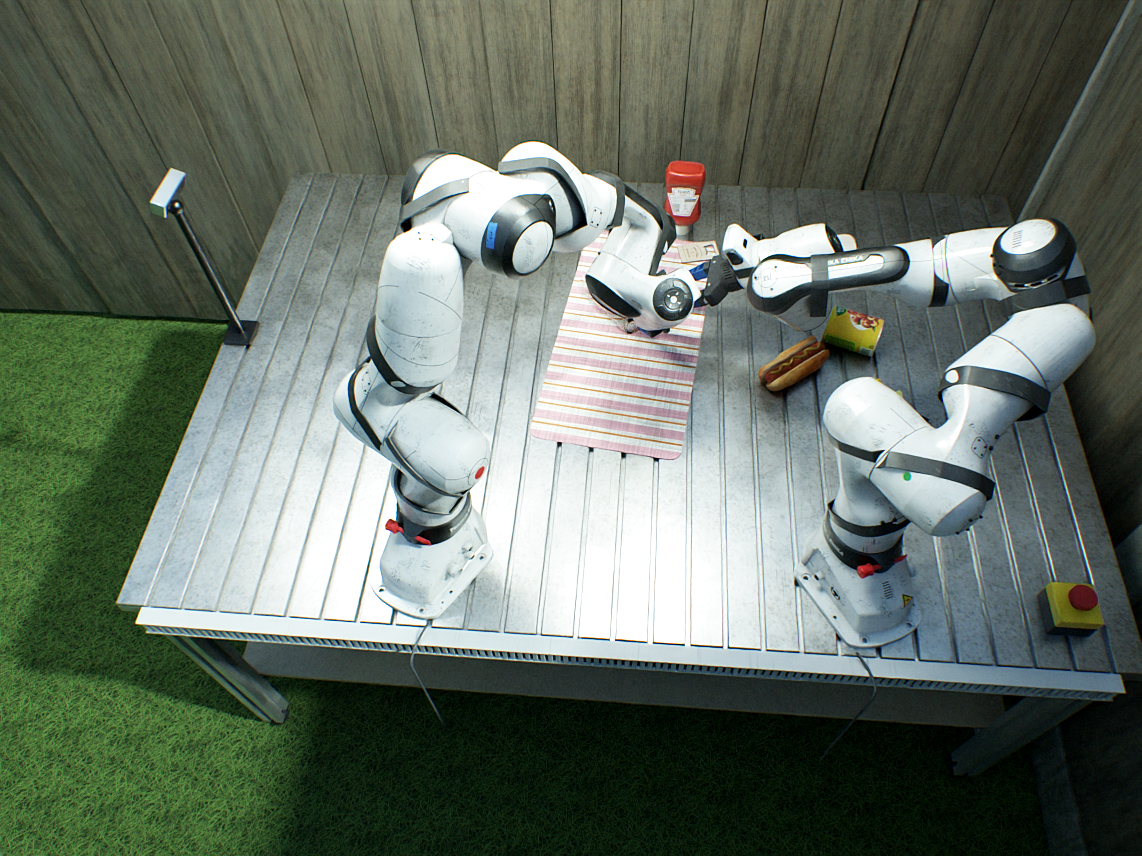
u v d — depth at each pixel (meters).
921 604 1.395
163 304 2.756
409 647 1.404
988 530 1.468
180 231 2.471
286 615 1.428
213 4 1.880
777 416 1.617
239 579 1.455
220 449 1.610
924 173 2.079
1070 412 1.604
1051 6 1.716
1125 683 1.629
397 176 2.050
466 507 1.367
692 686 1.853
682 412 1.627
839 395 1.186
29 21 1.954
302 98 2.062
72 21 1.942
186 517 1.528
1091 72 1.824
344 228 1.956
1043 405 1.110
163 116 2.139
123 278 2.664
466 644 1.382
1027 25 1.753
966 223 1.904
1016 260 1.146
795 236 1.478
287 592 1.439
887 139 2.011
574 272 1.849
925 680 1.328
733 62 1.887
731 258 1.520
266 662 1.910
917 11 1.754
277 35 1.929
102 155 2.265
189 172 2.283
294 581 1.456
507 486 1.546
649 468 1.559
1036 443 1.566
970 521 1.088
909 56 1.836
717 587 1.423
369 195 2.013
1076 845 1.747
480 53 1.928
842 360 1.705
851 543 1.294
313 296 1.831
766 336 1.731
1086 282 1.171
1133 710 1.595
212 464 1.591
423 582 1.372
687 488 1.547
